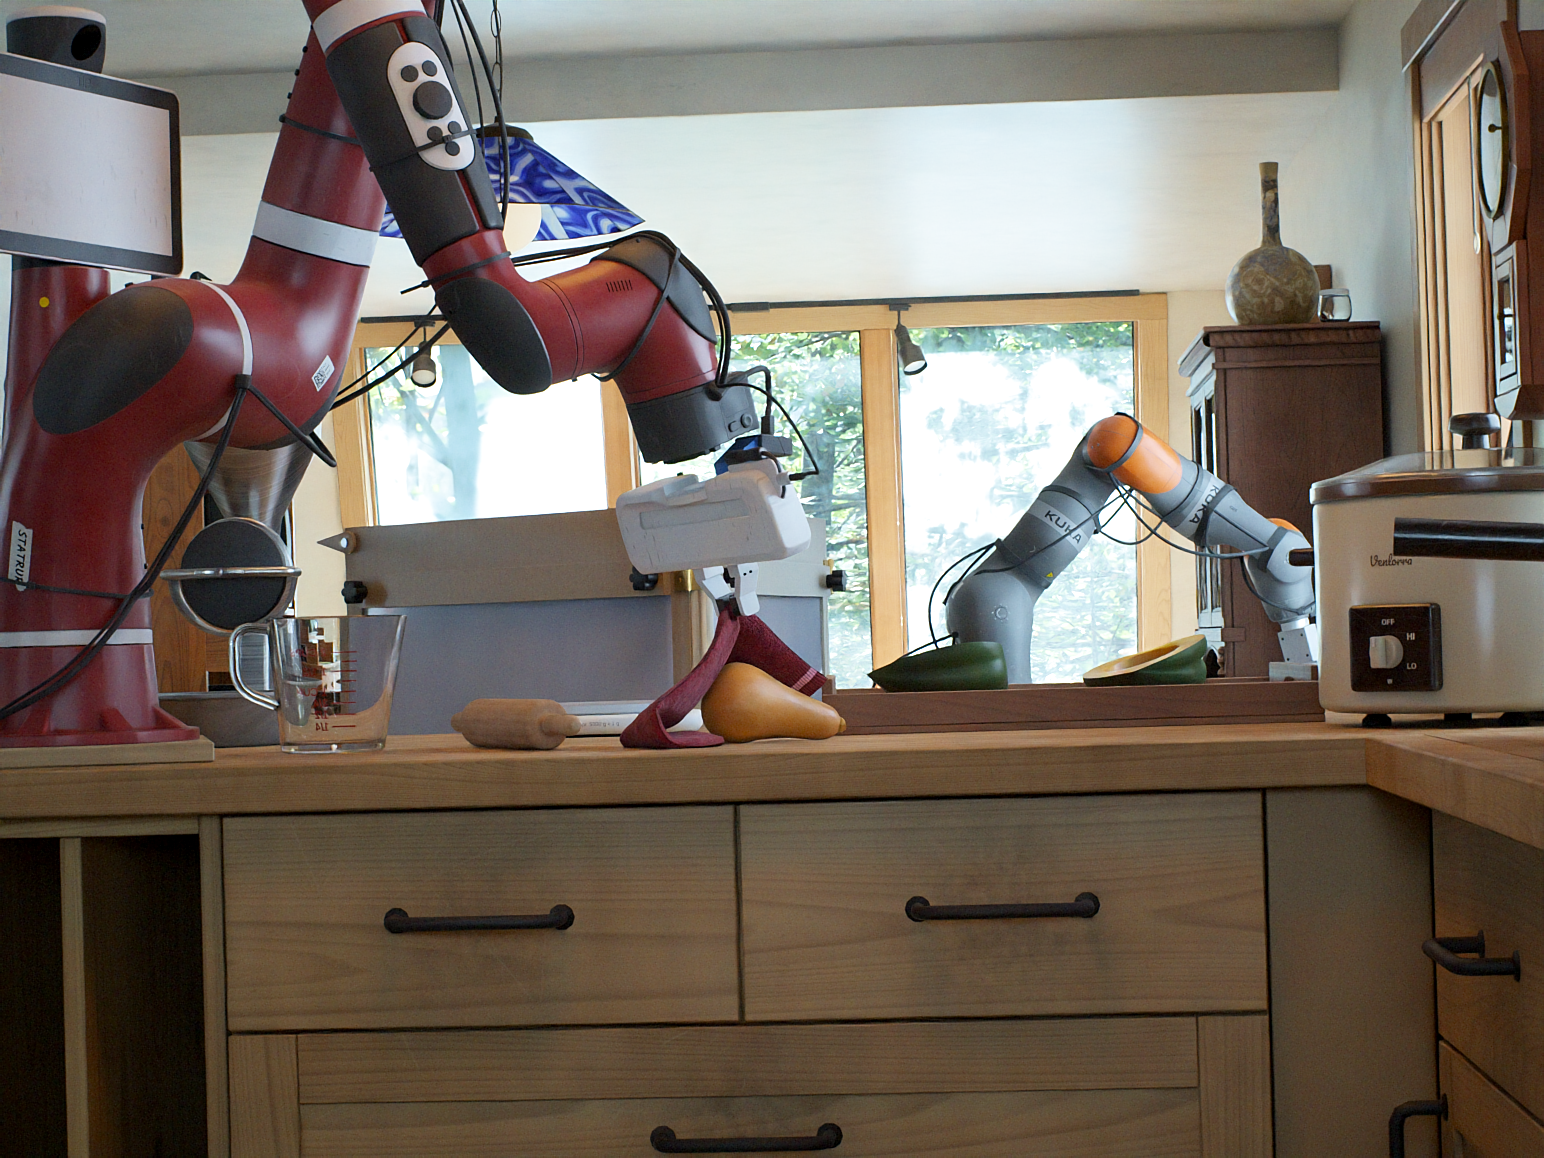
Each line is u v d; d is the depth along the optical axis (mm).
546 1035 2367
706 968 2360
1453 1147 2145
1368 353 6665
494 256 2391
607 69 7498
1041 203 8982
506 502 10810
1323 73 7384
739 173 8436
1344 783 2310
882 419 10549
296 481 3051
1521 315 4575
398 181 2399
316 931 2380
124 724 2451
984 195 8859
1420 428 6119
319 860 2381
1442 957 1902
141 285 2485
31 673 2454
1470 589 2383
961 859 2349
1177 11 7117
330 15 2406
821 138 7883
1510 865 1880
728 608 2529
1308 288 6977
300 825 2383
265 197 2615
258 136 7598
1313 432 6669
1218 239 9550
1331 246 7640
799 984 2355
